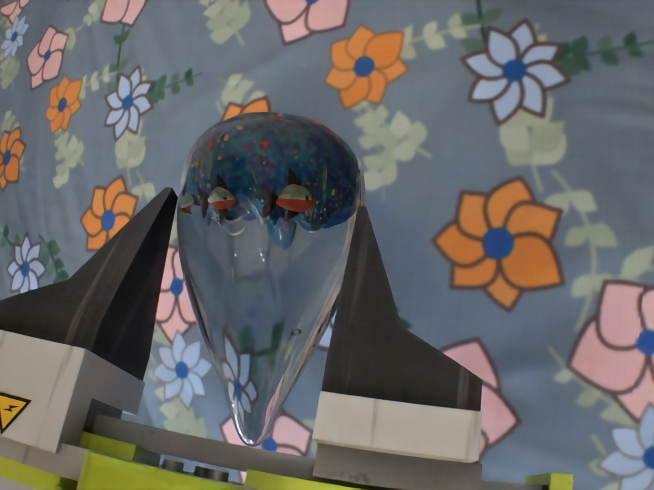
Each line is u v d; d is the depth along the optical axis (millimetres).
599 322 198
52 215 347
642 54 196
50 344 128
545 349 206
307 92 264
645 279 191
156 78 313
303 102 265
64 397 122
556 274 207
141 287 155
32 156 365
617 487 188
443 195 230
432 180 233
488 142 223
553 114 212
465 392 119
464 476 117
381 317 133
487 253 220
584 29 208
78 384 125
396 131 242
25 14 394
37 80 373
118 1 339
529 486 119
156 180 304
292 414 253
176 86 305
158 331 294
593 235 201
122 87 326
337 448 122
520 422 207
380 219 242
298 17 271
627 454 188
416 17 242
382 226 241
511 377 211
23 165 370
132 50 326
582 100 207
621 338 193
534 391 206
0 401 122
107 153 326
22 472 124
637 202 195
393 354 125
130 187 314
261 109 276
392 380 121
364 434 114
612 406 192
